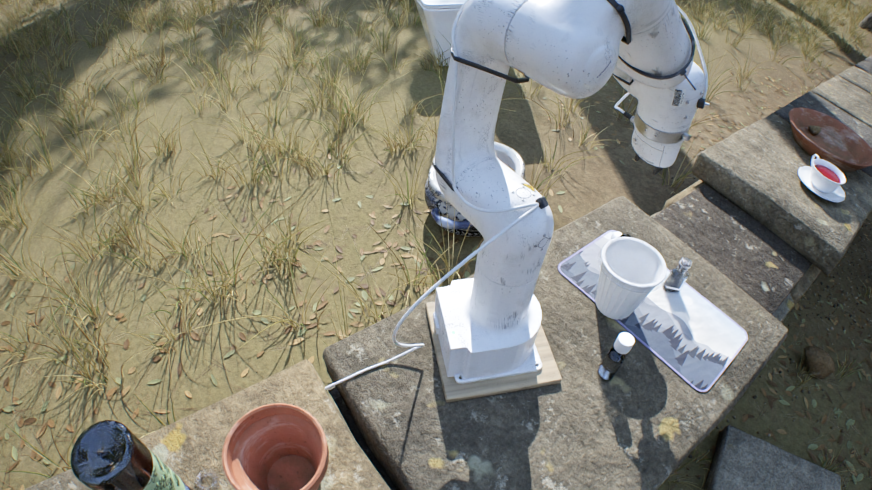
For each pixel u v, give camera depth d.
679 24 0.432
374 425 0.623
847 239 0.941
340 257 1.808
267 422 0.534
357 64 2.911
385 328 0.736
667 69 0.469
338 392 0.735
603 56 0.384
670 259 0.869
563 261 0.851
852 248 1.982
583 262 0.851
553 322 0.757
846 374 1.445
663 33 0.421
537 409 0.648
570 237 0.899
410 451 0.599
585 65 0.384
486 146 0.572
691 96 0.540
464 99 0.519
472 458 0.595
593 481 0.573
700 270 0.851
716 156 1.143
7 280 1.615
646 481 0.571
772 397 1.417
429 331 0.736
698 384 0.675
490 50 0.458
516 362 0.660
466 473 0.580
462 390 0.655
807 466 1.163
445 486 0.567
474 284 0.617
